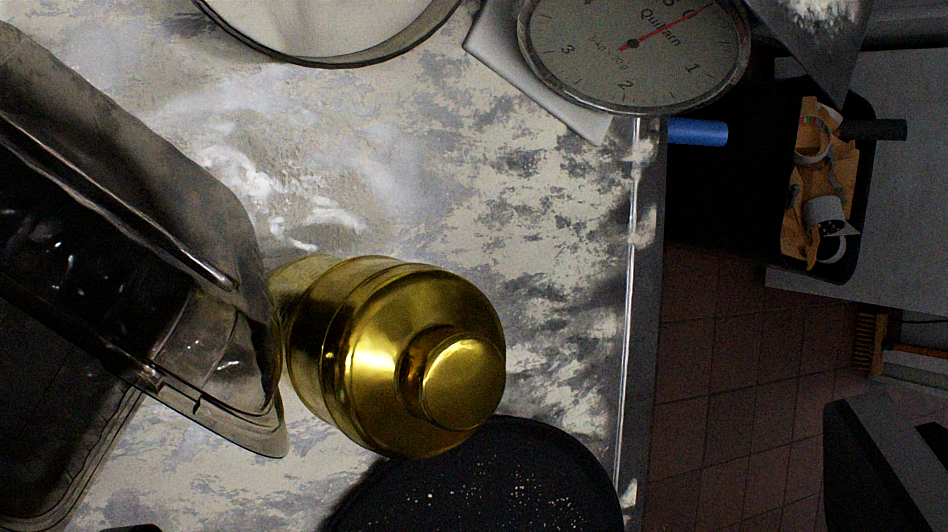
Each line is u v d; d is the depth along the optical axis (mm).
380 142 588
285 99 547
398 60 586
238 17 448
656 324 755
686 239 1711
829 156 1550
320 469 593
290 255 562
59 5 459
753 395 2279
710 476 2224
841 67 521
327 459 595
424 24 526
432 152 611
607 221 708
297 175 558
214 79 519
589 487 735
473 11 613
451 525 660
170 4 496
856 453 82
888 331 2554
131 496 521
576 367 709
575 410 714
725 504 2280
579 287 700
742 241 1563
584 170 688
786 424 2390
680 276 2055
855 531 86
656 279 748
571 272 693
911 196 1747
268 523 576
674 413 2108
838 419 87
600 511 746
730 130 1618
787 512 2463
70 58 468
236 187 537
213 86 519
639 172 721
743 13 530
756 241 1530
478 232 640
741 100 1603
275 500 577
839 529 93
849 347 2531
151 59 495
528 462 693
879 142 1810
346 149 575
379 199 593
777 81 1548
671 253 2028
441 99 609
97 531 511
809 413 2451
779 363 2329
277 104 544
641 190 725
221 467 552
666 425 2098
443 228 624
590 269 704
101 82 481
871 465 78
